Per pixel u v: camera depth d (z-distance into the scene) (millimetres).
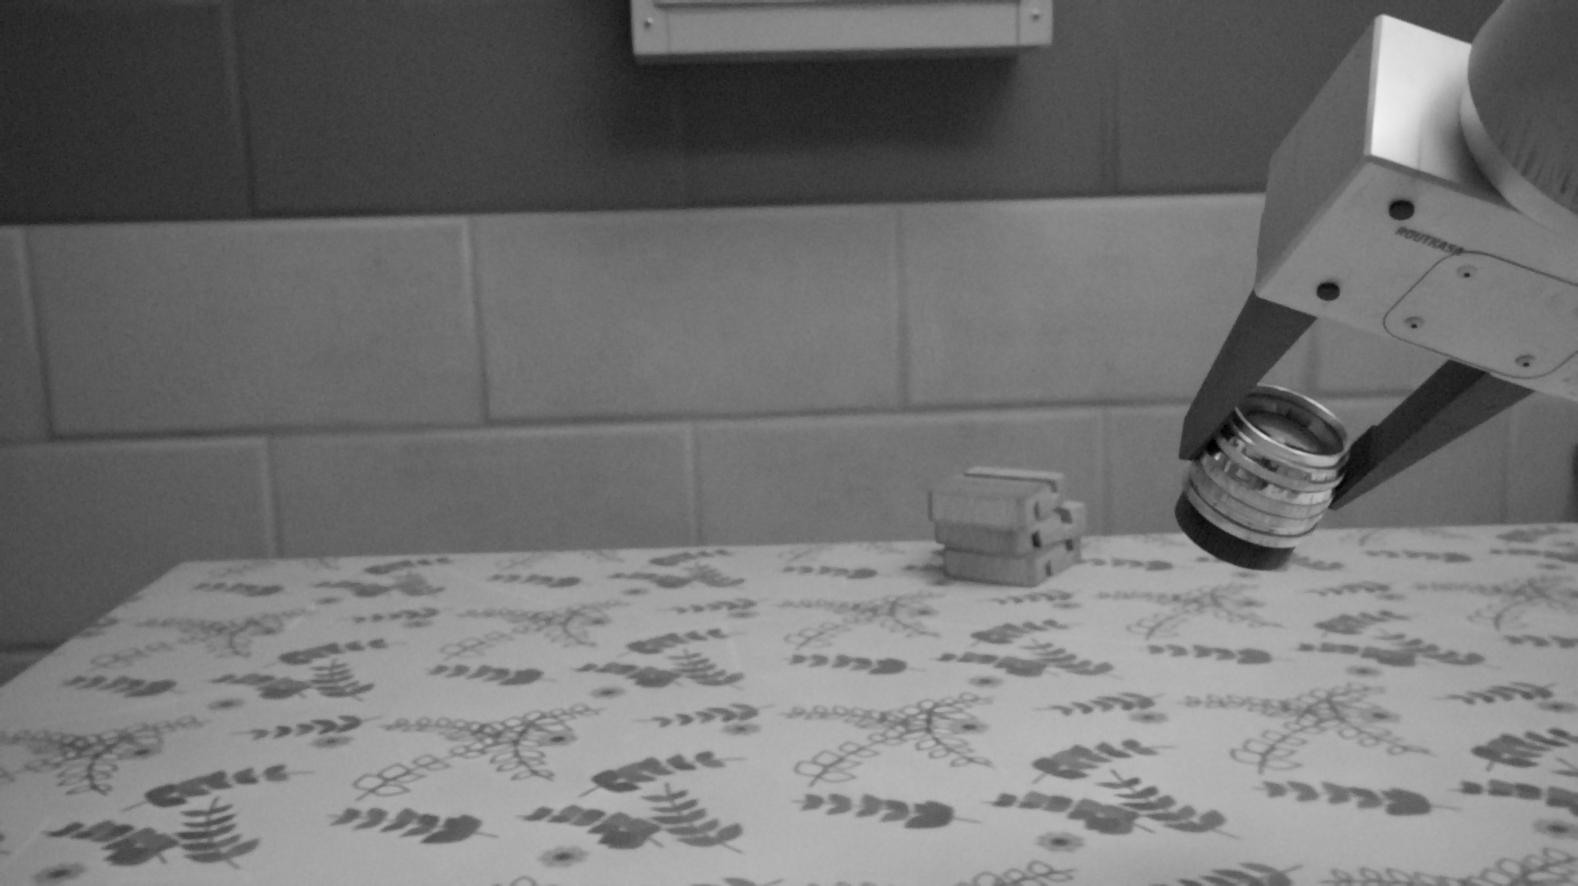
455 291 1479
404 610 992
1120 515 1557
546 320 1489
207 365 1476
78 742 772
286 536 1508
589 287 1486
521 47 1445
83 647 931
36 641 1511
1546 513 1584
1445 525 1579
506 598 1014
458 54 1442
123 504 1494
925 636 909
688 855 626
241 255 1461
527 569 1087
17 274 1451
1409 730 743
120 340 1467
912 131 1479
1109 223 1506
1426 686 803
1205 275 1521
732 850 629
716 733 760
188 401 1480
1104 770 702
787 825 652
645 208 1480
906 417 1529
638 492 1522
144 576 1506
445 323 1483
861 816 659
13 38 1416
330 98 1442
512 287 1481
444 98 1448
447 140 1455
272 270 1465
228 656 905
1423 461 1566
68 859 638
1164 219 1509
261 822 669
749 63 1459
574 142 1462
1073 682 822
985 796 677
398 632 944
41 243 1448
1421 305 422
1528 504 1581
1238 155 1503
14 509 1488
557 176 1466
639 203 1476
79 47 1421
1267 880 592
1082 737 743
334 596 1030
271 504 1506
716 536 1535
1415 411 502
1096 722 762
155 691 846
